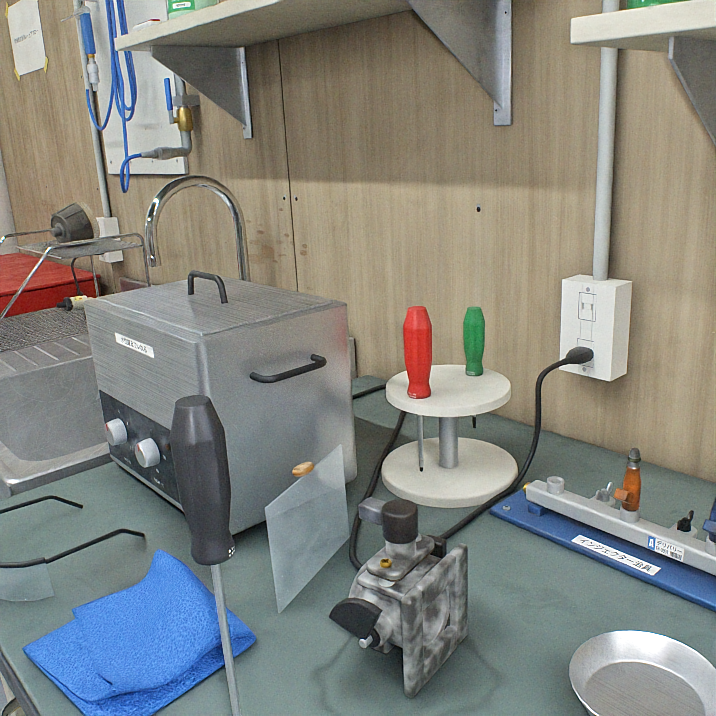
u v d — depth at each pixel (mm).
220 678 583
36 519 850
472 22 874
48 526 832
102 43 1760
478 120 985
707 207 781
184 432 415
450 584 589
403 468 900
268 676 583
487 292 1048
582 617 631
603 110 823
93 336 903
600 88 820
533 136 926
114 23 1533
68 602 690
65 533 816
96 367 922
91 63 1731
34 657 599
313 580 708
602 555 707
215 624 604
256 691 567
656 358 872
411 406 819
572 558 718
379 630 551
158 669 572
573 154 889
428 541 588
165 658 580
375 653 603
